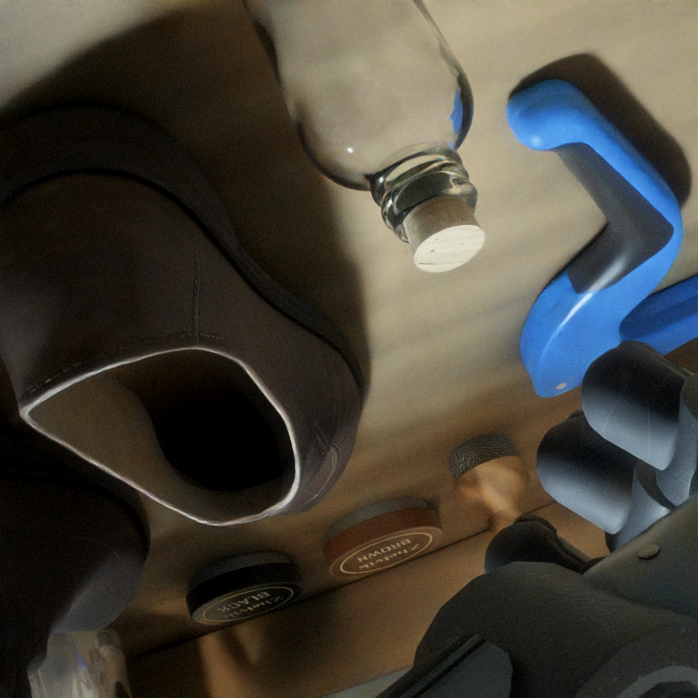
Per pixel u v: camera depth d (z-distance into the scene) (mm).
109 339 225
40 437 412
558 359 456
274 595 643
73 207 237
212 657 758
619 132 329
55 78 247
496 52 293
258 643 755
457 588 737
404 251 377
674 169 384
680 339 486
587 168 326
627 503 149
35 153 242
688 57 321
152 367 352
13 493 371
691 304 471
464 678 74
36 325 229
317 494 463
